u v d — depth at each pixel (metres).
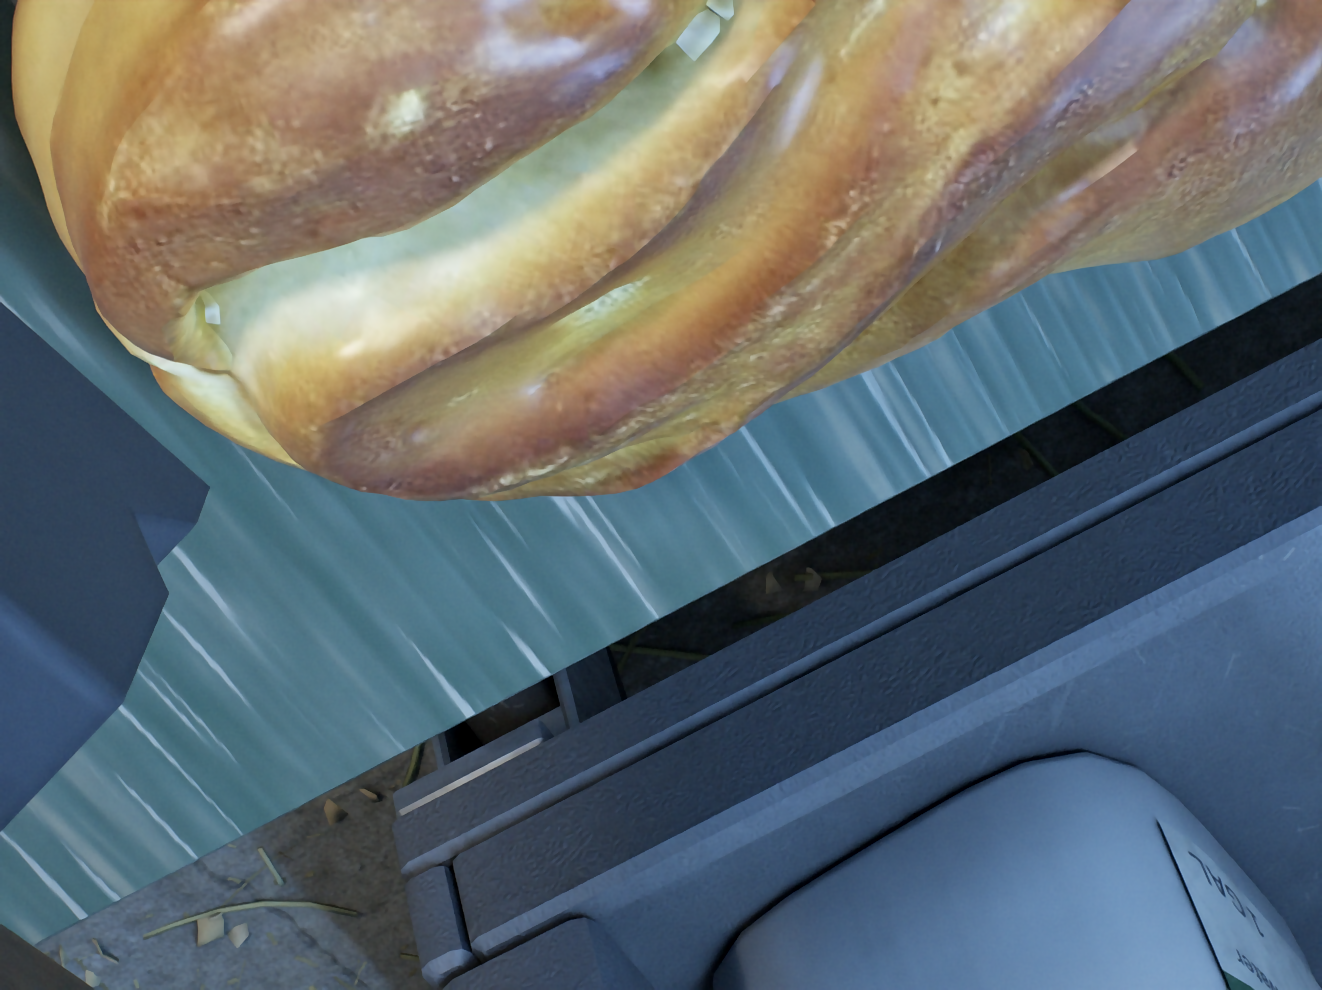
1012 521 0.928
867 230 0.324
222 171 0.307
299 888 1.217
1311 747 0.987
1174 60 0.317
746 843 0.916
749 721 0.926
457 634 0.407
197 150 0.308
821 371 0.354
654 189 0.318
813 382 0.356
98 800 0.412
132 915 1.209
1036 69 0.314
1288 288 0.398
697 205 0.320
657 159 0.317
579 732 0.952
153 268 0.317
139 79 0.309
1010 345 0.395
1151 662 0.954
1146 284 0.394
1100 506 0.918
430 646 0.407
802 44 0.312
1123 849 0.937
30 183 0.357
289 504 0.390
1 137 0.353
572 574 0.404
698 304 0.333
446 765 0.970
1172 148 0.327
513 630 0.408
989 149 0.317
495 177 0.323
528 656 0.411
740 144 0.316
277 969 1.240
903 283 0.329
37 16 0.327
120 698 0.077
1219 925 0.933
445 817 0.955
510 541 0.399
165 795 0.413
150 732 0.407
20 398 0.085
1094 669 0.951
